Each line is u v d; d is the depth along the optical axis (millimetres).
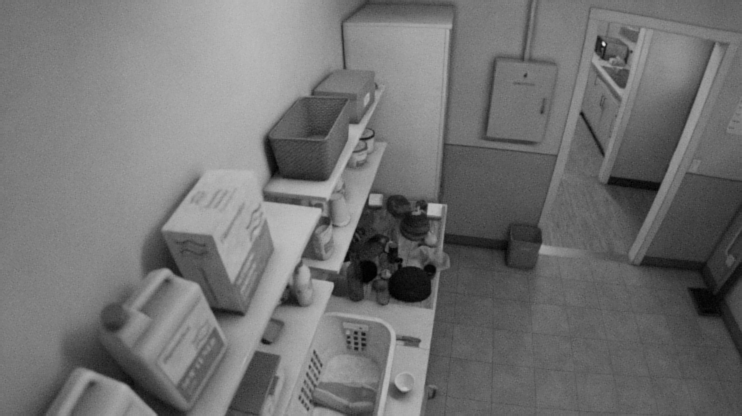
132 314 604
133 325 591
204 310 733
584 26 2163
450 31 2100
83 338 633
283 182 1373
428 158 2350
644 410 2144
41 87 501
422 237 2238
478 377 2496
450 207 3295
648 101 3472
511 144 2805
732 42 1904
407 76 2061
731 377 2207
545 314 2859
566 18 2167
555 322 2792
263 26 1188
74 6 527
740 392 2114
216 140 1033
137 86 717
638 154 3849
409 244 2242
